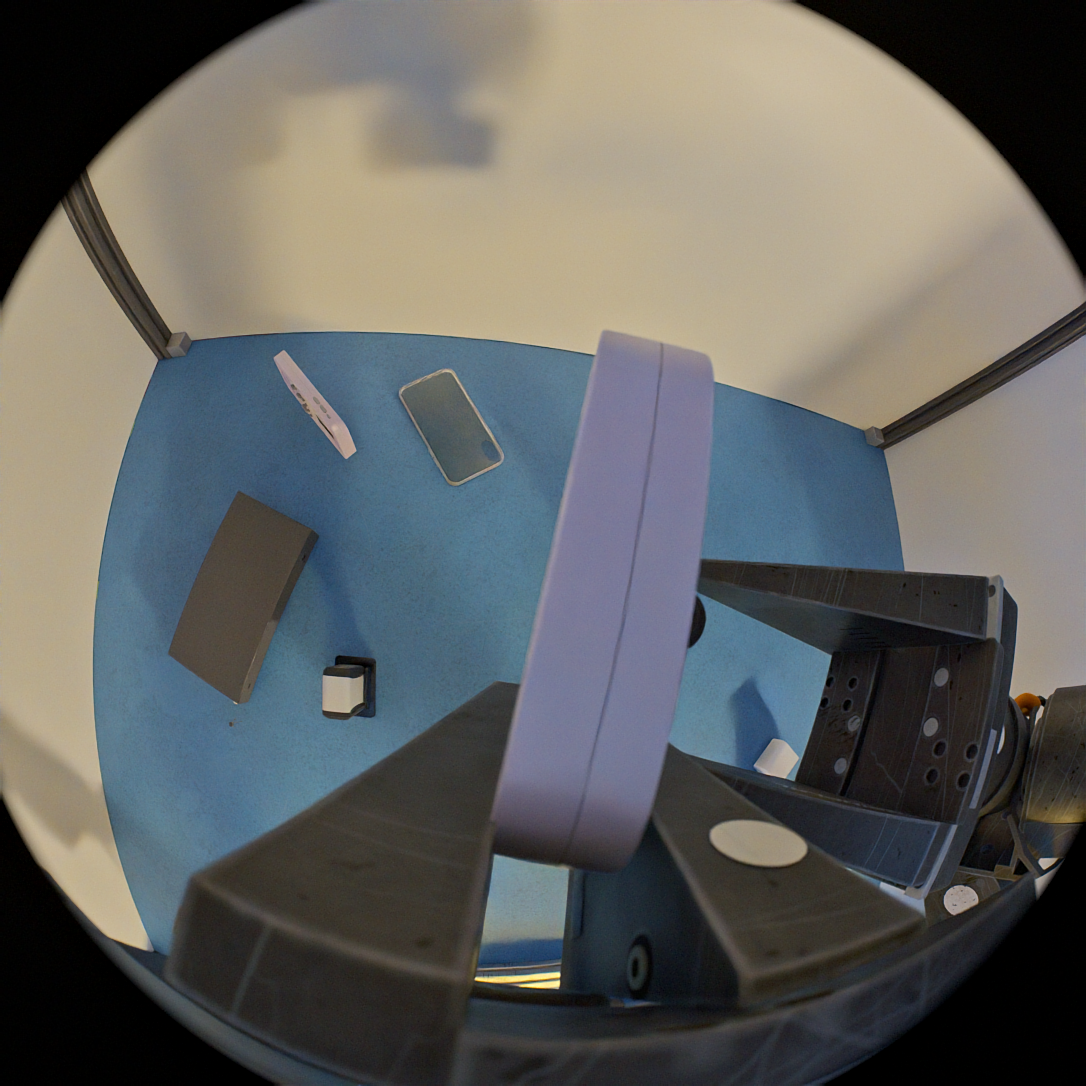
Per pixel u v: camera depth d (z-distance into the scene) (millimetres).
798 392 609
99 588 357
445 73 182
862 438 681
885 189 223
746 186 280
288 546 410
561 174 295
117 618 359
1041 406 321
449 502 487
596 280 434
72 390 259
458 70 180
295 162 239
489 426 517
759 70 151
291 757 388
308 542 423
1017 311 270
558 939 396
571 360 563
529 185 309
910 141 152
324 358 490
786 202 286
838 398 604
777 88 164
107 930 155
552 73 188
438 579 466
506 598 478
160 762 338
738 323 479
